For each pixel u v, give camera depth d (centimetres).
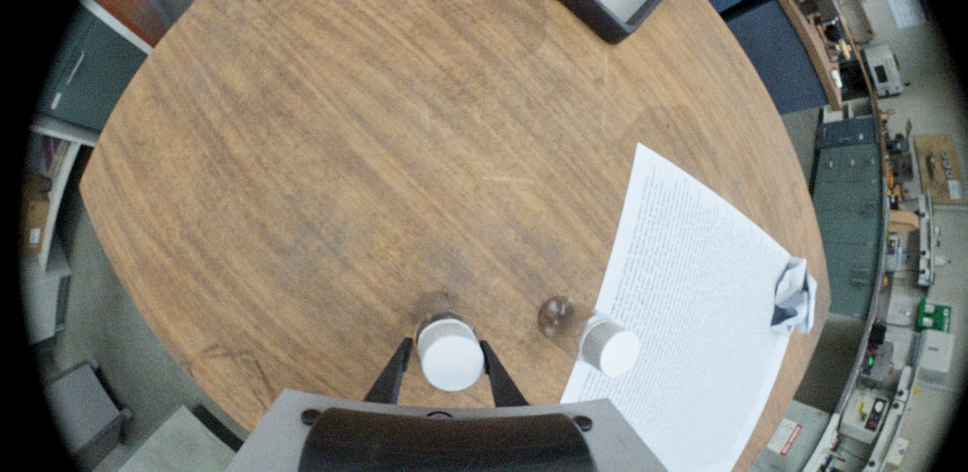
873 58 135.6
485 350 16.4
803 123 196.7
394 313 22.3
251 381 18.7
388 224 22.0
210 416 77.9
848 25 154.4
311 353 20.4
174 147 15.8
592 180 26.4
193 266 17.1
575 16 25.6
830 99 75.4
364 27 20.4
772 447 103.1
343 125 20.6
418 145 22.3
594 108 26.3
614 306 27.6
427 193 22.7
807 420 95.0
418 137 22.3
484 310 24.2
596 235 26.7
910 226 85.3
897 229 98.5
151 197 15.1
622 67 27.2
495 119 23.8
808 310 34.9
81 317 47.5
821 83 75.7
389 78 21.4
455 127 23.0
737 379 35.7
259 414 18.8
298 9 18.4
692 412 32.7
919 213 90.2
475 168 23.6
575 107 25.8
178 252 16.5
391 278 22.1
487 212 24.0
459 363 14.7
